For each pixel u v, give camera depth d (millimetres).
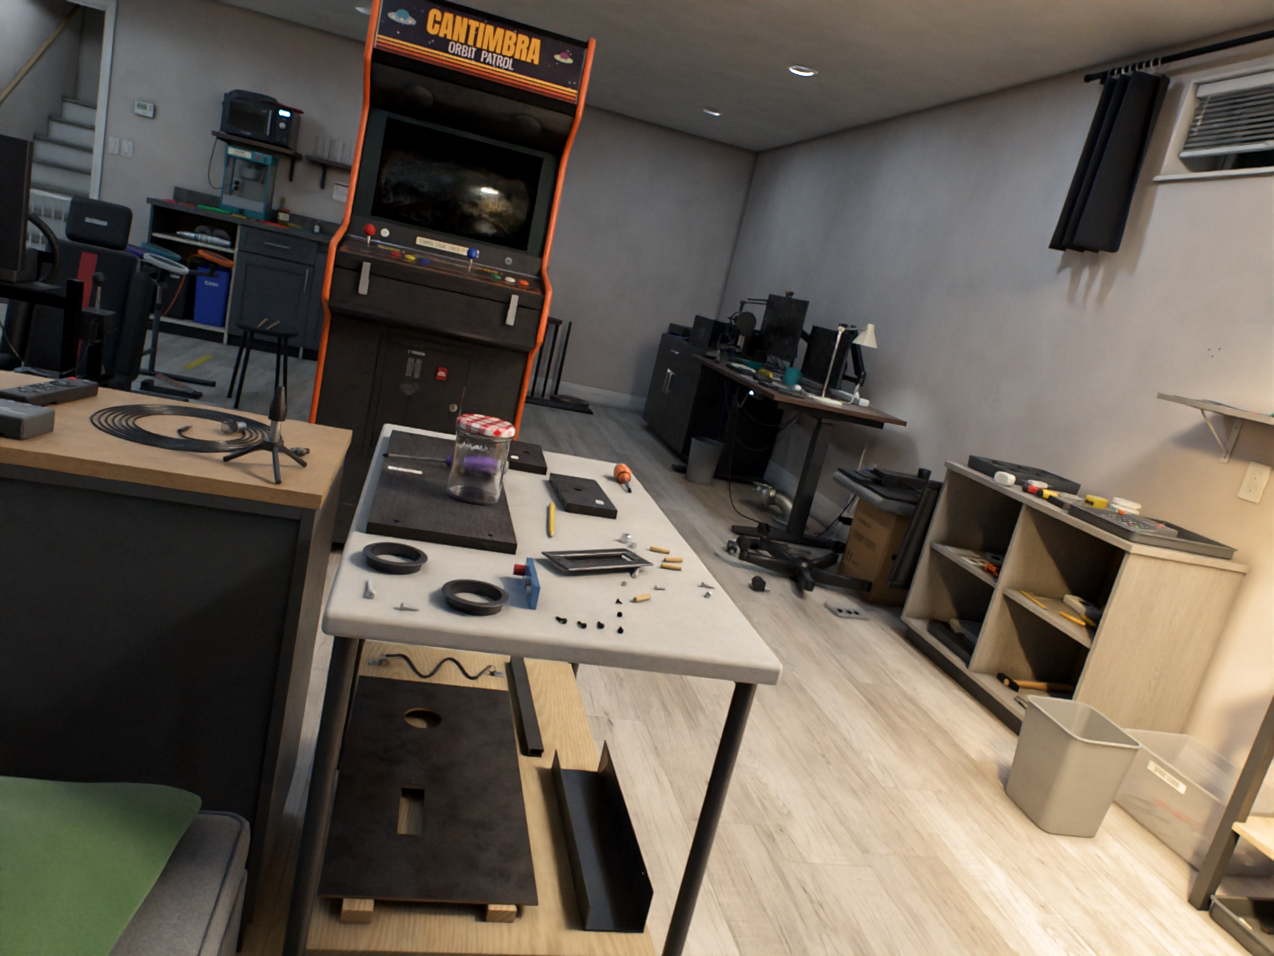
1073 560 2940
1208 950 1889
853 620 3493
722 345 5828
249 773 1245
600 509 1388
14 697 1151
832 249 5578
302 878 945
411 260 2652
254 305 6232
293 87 6453
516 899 1115
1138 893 2043
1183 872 2181
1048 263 3578
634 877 1205
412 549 1029
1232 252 2755
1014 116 3967
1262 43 2779
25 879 731
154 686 1185
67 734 1178
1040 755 2253
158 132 6350
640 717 2324
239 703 1216
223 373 5335
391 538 1086
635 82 5722
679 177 7193
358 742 1369
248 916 1293
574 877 1203
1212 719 2556
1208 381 2760
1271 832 1967
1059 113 3670
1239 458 2613
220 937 883
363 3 5295
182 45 6242
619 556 1196
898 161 4939
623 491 1594
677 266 7378
